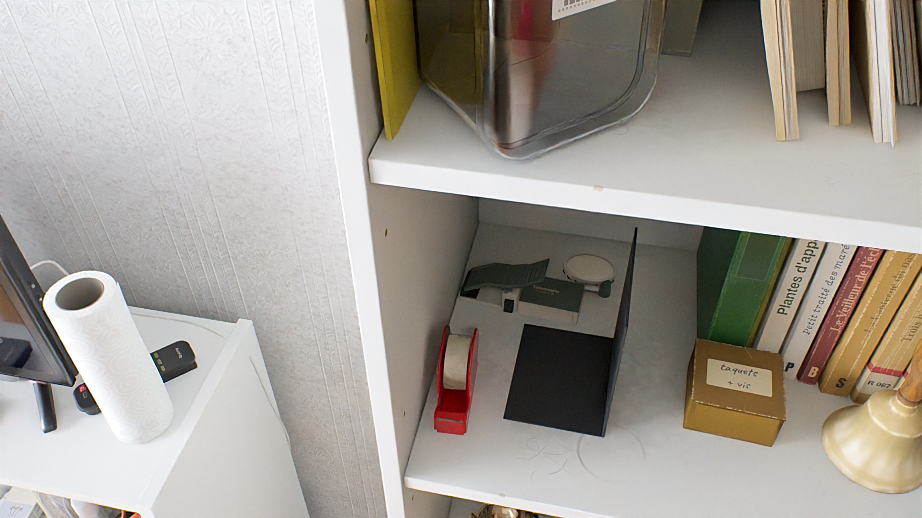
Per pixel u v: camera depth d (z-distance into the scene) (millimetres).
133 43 822
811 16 411
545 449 645
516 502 617
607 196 391
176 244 1034
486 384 693
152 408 896
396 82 410
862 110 435
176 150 916
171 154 922
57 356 892
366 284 472
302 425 1284
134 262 1080
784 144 413
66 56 854
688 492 616
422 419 668
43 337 866
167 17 791
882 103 397
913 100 434
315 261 998
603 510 605
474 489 620
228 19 777
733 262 614
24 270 821
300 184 910
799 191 384
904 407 589
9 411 954
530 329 736
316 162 882
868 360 649
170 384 980
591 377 695
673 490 617
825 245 597
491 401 680
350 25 357
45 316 864
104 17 807
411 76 437
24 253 1121
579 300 737
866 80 416
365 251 452
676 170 398
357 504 1435
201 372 993
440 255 658
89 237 1064
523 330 735
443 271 683
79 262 1108
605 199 392
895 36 412
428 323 648
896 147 409
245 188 934
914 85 427
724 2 530
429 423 665
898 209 374
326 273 1009
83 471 893
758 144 413
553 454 642
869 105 416
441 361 645
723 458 637
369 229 439
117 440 922
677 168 399
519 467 633
